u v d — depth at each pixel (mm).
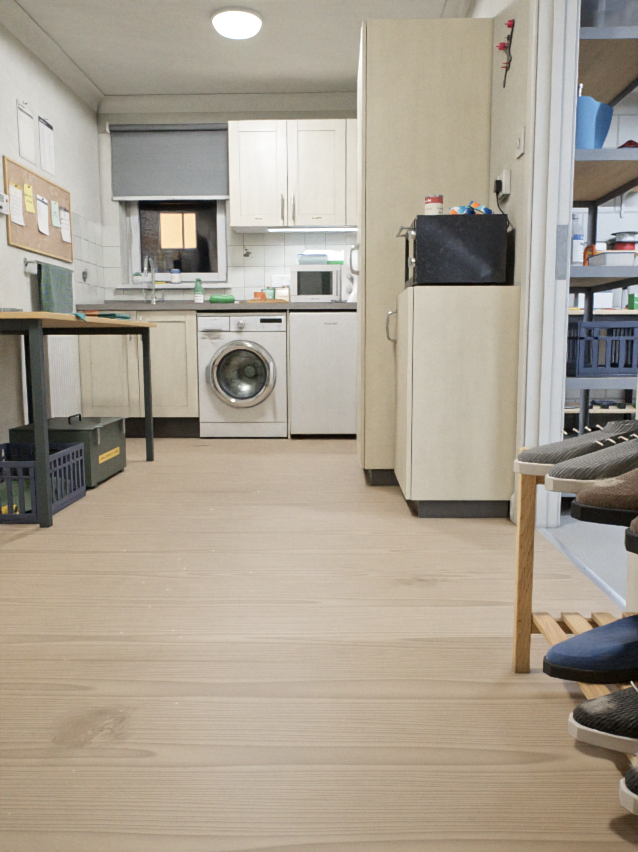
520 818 973
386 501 2909
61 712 1257
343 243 5182
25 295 3943
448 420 2578
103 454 3299
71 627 1633
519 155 2500
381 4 3679
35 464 2543
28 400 3890
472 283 2615
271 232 5152
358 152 3513
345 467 3702
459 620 1665
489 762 1103
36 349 2437
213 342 4727
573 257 2553
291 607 1751
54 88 4347
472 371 2553
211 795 1025
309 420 4726
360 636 1577
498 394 2561
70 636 1583
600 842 926
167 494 3060
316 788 1040
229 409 4781
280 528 2494
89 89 4837
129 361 4753
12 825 963
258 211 4866
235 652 1498
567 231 2361
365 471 3585
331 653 1491
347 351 4661
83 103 4841
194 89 4903
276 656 1478
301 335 4655
